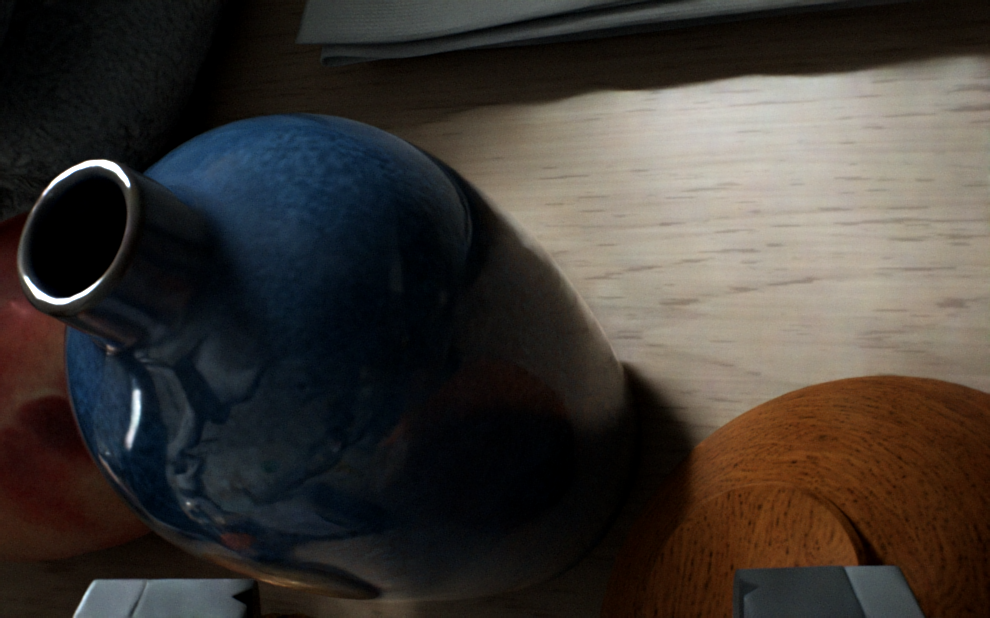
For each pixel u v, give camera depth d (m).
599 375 0.521
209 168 0.480
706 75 0.576
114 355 0.471
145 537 0.634
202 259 0.460
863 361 0.525
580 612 0.546
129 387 0.471
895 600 0.206
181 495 0.473
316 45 0.658
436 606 0.570
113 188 0.465
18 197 0.693
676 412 0.549
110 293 0.448
